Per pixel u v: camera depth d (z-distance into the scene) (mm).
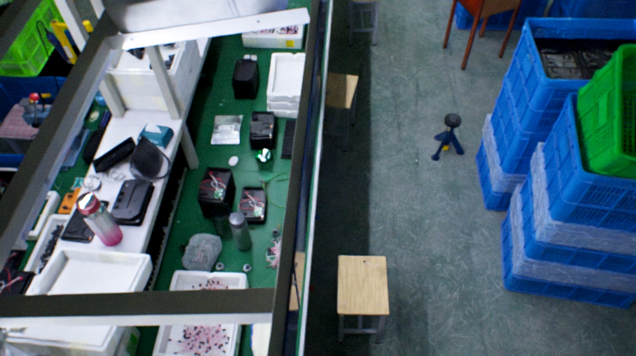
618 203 2066
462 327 2719
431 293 2840
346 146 3426
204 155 2510
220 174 2257
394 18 4388
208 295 723
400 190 3274
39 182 982
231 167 2461
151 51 1871
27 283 1692
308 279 2094
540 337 2680
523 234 2623
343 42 4199
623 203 2062
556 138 2319
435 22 4345
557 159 2255
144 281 1606
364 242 3045
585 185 2014
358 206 3204
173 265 2143
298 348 1922
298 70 2696
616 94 1821
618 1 3575
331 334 2706
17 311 777
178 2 1131
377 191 3272
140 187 1906
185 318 722
